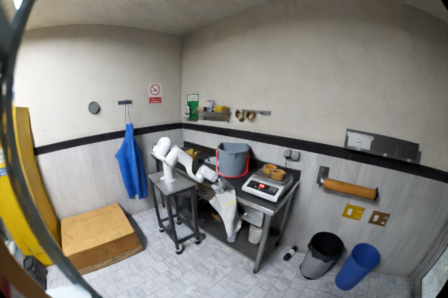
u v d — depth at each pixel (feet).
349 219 3.496
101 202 5.508
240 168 4.816
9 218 1.283
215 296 3.278
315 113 3.932
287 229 5.089
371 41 2.261
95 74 4.570
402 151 2.256
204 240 5.684
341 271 2.928
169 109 7.535
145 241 5.271
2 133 0.218
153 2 3.603
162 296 3.074
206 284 3.708
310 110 4.016
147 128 6.841
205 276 4.018
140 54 5.768
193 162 6.125
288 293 3.122
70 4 1.953
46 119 3.378
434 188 1.317
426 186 1.588
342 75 3.161
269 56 4.468
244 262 4.594
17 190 0.297
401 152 2.282
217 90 6.197
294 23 3.602
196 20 5.329
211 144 6.984
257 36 4.541
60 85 3.569
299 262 4.255
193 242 5.543
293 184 4.323
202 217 6.133
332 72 3.331
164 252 4.881
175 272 4.068
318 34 3.253
